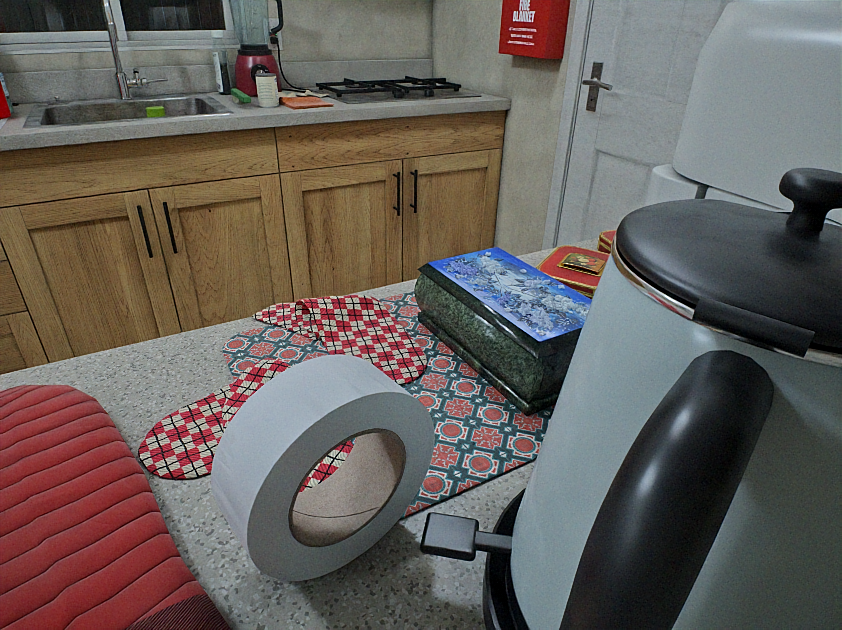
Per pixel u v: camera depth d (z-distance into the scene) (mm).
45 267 1546
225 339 519
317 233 1940
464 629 279
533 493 248
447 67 2381
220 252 1792
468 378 470
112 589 265
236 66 1927
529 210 2120
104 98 1905
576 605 122
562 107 1816
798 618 170
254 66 1899
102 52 1853
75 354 1702
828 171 179
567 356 417
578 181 1854
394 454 308
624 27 1557
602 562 114
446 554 275
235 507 250
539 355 397
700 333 153
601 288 200
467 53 2230
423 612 286
